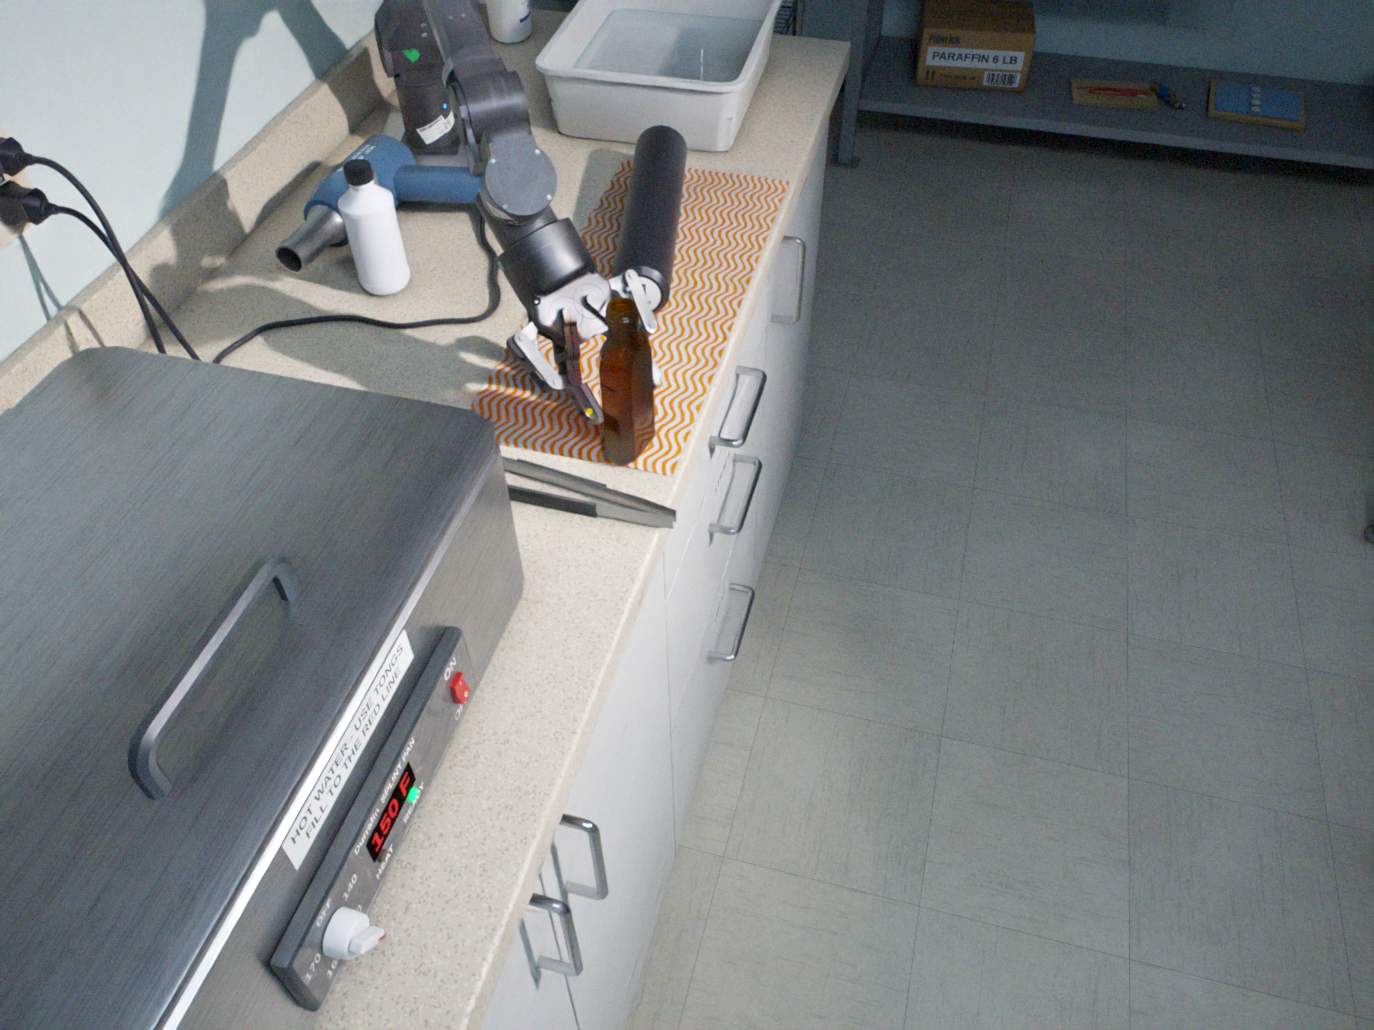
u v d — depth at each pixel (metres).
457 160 1.366
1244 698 1.876
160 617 0.660
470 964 0.688
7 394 0.974
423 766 0.719
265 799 0.575
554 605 0.887
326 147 1.387
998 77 2.986
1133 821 1.720
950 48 2.950
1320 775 1.773
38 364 1.002
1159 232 2.878
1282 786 1.760
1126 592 2.040
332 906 0.625
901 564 2.092
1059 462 2.281
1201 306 2.652
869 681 1.907
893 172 3.103
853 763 1.796
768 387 1.604
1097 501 2.203
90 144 1.041
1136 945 1.586
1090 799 1.747
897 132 3.264
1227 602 2.021
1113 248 2.828
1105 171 3.096
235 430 0.776
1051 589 2.046
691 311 1.158
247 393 0.803
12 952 0.521
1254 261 2.782
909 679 1.909
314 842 0.615
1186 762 1.792
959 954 1.579
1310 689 1.888
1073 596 2.034
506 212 0.867
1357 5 2.910
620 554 0.924
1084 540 2.130
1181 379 2.463
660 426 1.033
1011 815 1.729
